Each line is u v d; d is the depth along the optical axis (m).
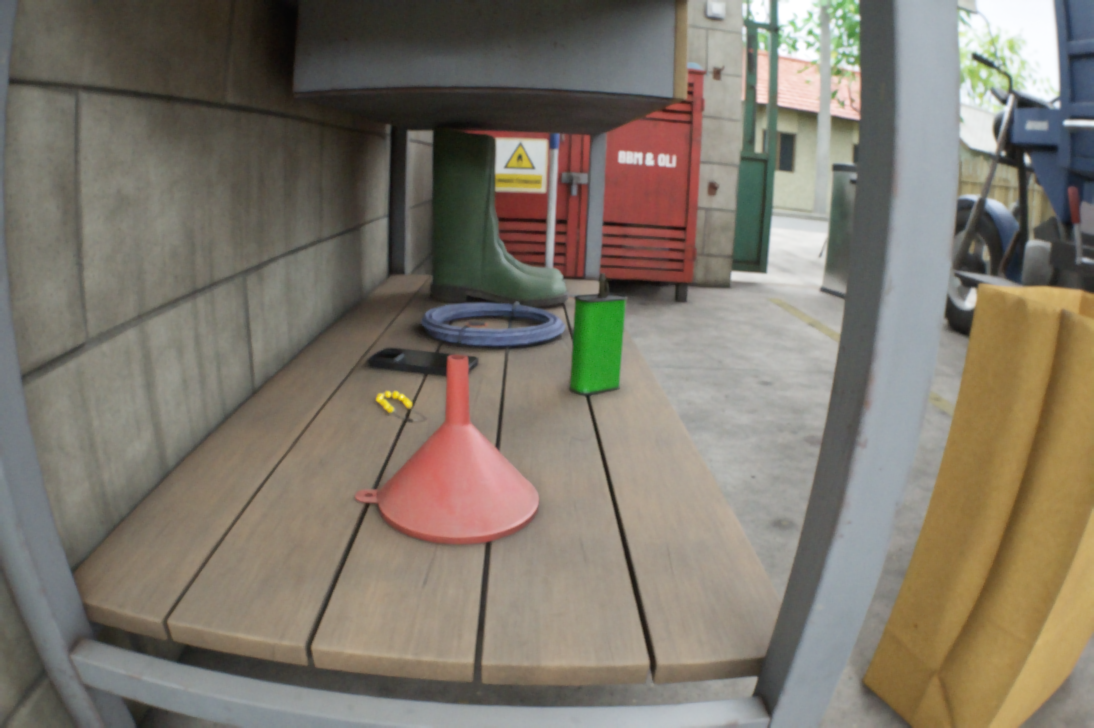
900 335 0.272
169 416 0.592
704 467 0.655
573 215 2.415
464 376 0.531
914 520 0.912
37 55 0.320
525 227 2.432
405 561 0.476
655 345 1.896
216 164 0.661
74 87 0.380
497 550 0.499
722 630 0.404
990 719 0.402
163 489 0.542
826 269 2.997
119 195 0.472
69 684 0.340
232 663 0.582
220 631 0.370
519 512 0.534
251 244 0.791
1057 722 0.440
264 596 0.414
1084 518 0.347
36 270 0.367
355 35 0.725
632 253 2.465
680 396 1.473
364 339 1.082
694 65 2.276
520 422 0.759
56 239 0.388
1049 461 0.382
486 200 1.343
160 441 0.572
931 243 0.260
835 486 0.307
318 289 1.104
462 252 1.354
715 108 2.714
